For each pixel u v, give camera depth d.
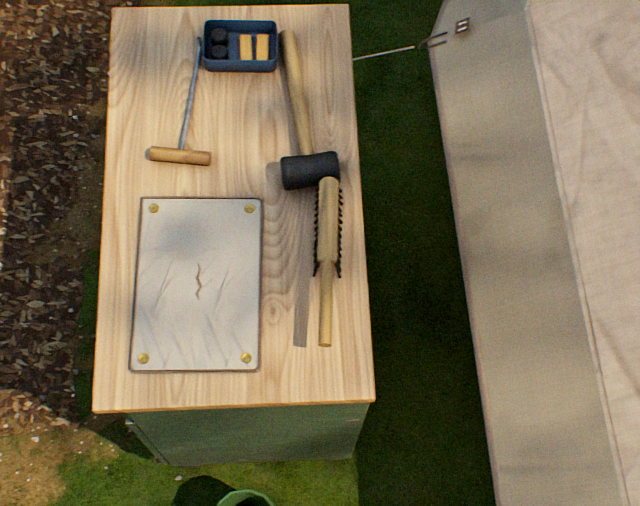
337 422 1.602
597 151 1.701
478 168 1.869
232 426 1.591
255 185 1.505
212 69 1.577
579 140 1.730
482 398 1.729
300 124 1.513
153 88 1.572
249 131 1.544
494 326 1.756
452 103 1.954
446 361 2.185
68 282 2.236
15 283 2.232
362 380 1.381
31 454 2.075
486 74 1.910
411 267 2.278
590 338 1.614
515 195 1.792
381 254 2.289
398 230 2.316
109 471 2.065
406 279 2.265
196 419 1.520
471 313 1.794
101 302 1.418
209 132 1.541
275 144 1.536
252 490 1.864
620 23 1.744
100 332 1.400
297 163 1.459
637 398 1.537
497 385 1.718
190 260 1.446
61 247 2.272
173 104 1.561
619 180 1.660
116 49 1.600
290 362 1.389
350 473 2.076
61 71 2.470
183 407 1.361
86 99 2.439
